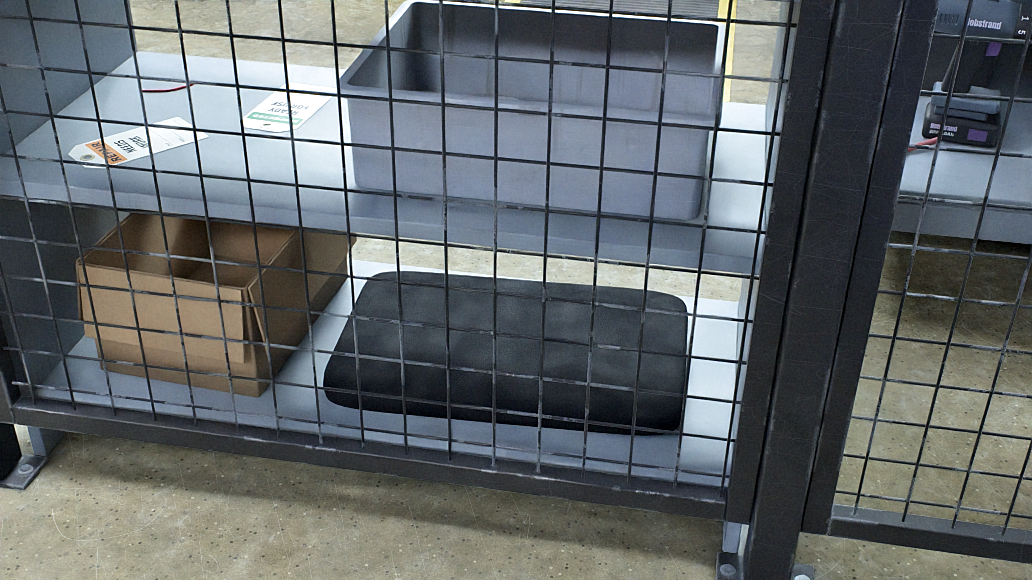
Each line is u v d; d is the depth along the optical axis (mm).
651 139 1175
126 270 1258
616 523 1402
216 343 1385
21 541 1362
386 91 1194
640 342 1186
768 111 1417
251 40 2776
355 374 1430
